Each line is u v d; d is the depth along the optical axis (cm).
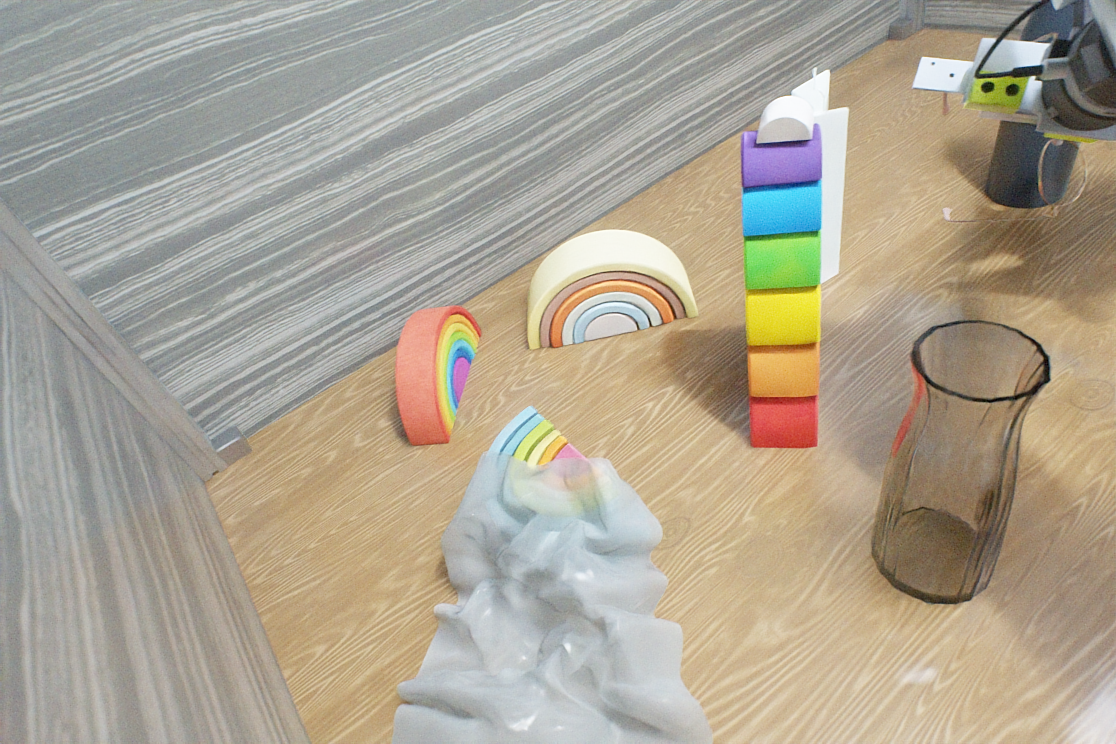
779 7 100.2
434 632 54.9
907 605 47.8
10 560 28.6
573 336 76.9
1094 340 61.0
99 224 60.8
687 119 99.0
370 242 77.4
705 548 54.8
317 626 57.9
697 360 71.0
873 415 60.6
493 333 82.9
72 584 32.2
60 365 53.1
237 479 74.1
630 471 62.3
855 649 46.5
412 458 70.2
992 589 47.3
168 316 67.7
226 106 62.7
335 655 55.4
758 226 50.9
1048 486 51.9
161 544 47.9
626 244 73.5
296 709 52.4
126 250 63.0
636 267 71.4
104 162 59.0
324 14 64.3
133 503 48.0
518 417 63.2
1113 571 46.3
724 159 101.6
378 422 75.6
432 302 86.1
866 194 86.2
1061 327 63.0
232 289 70.4
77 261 61.0
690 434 63.9
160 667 35.2
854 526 53.2
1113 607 44.7
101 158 58.7
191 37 58.8
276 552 65.0
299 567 63.0
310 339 78.2
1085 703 41.2
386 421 75.4
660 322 76.3
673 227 91.0
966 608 46.8
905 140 93.6
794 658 47.0
